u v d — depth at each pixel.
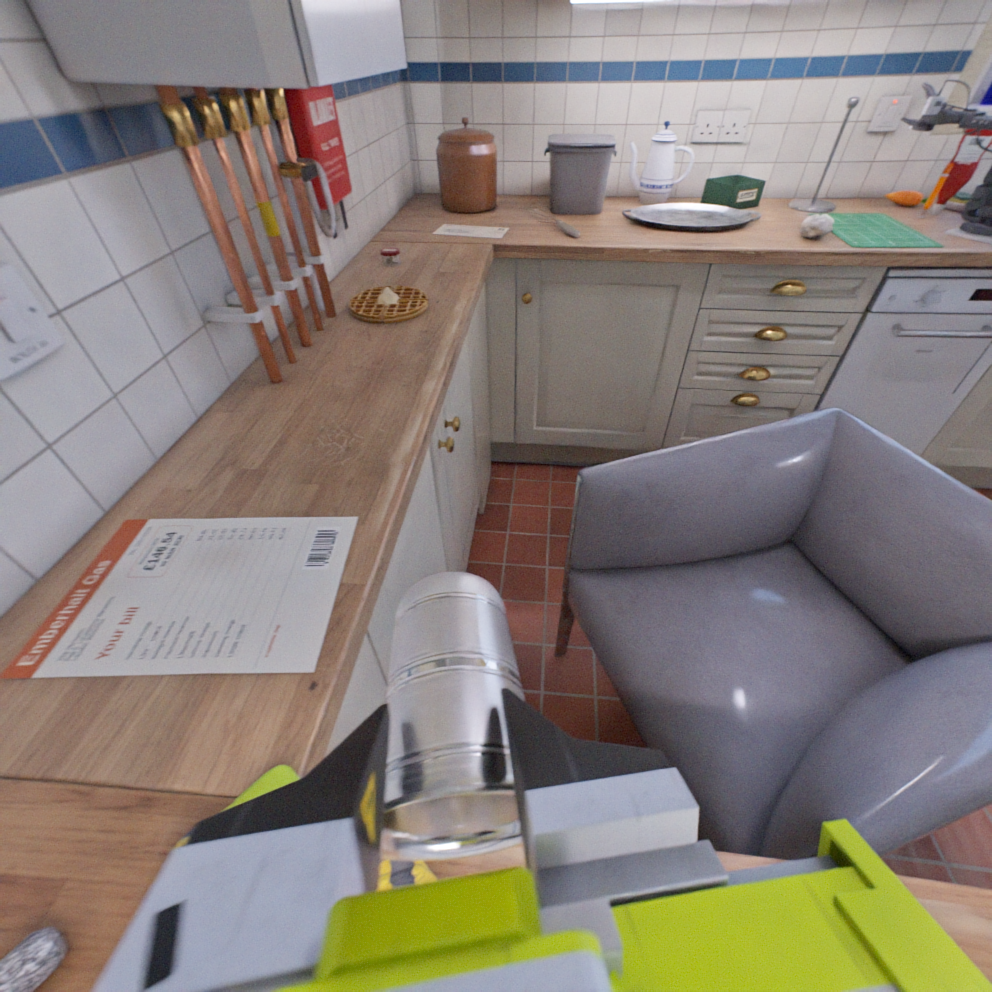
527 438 1.961
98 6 0.508
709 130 1.681
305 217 0.926
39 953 0.311
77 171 0.569
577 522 1.048
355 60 0.618
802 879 0.103
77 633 0.501
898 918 0.094
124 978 0.085
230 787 0.398
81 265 0.579
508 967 0.074
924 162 1.703
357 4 0.617
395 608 0.777
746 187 1.646
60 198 0.553
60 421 0.564
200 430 0.760
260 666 0.473
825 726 0.793
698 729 0.863
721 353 1.641
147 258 0.670
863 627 0.985
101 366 0.610
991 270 1.398
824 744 0.715
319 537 0.594
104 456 0.621
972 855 1.116
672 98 1.640
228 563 0.565
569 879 0.104
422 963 0.075
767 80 1.592
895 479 0.979
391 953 0.075
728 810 0.790
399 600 0.787
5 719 0.440
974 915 0.342
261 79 0.533
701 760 0.840
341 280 1.225
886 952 0.089
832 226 1.527
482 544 1.792
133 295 0.650
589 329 1.628
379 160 1.501
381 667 0.709
